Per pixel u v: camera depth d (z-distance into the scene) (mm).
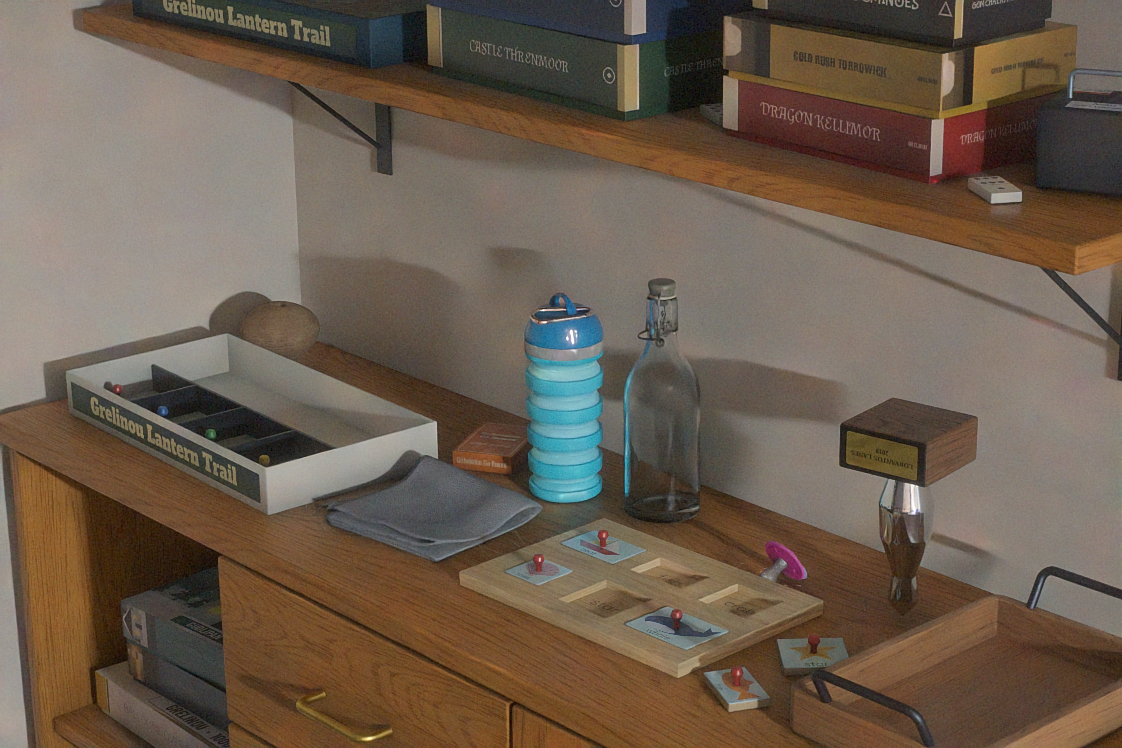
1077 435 2051
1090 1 1942
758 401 2337
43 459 2540
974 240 1714
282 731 2293
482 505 2299
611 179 2427
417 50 2286
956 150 1819
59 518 2683
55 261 2662
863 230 2184
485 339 2642
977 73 1805
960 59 1788
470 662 2034
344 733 2145
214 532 2306
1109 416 2021
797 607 2082
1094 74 1777
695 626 2045
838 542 2251
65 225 2659
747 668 1999
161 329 2775
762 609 2096
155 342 2774
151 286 2752
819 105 1881
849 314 2220
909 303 2162
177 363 2694
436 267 2680
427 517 2297
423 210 2675
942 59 1774
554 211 2505
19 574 2725
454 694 2063
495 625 2086
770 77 1909
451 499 2327
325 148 2790
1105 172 1757
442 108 2141
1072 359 2037
